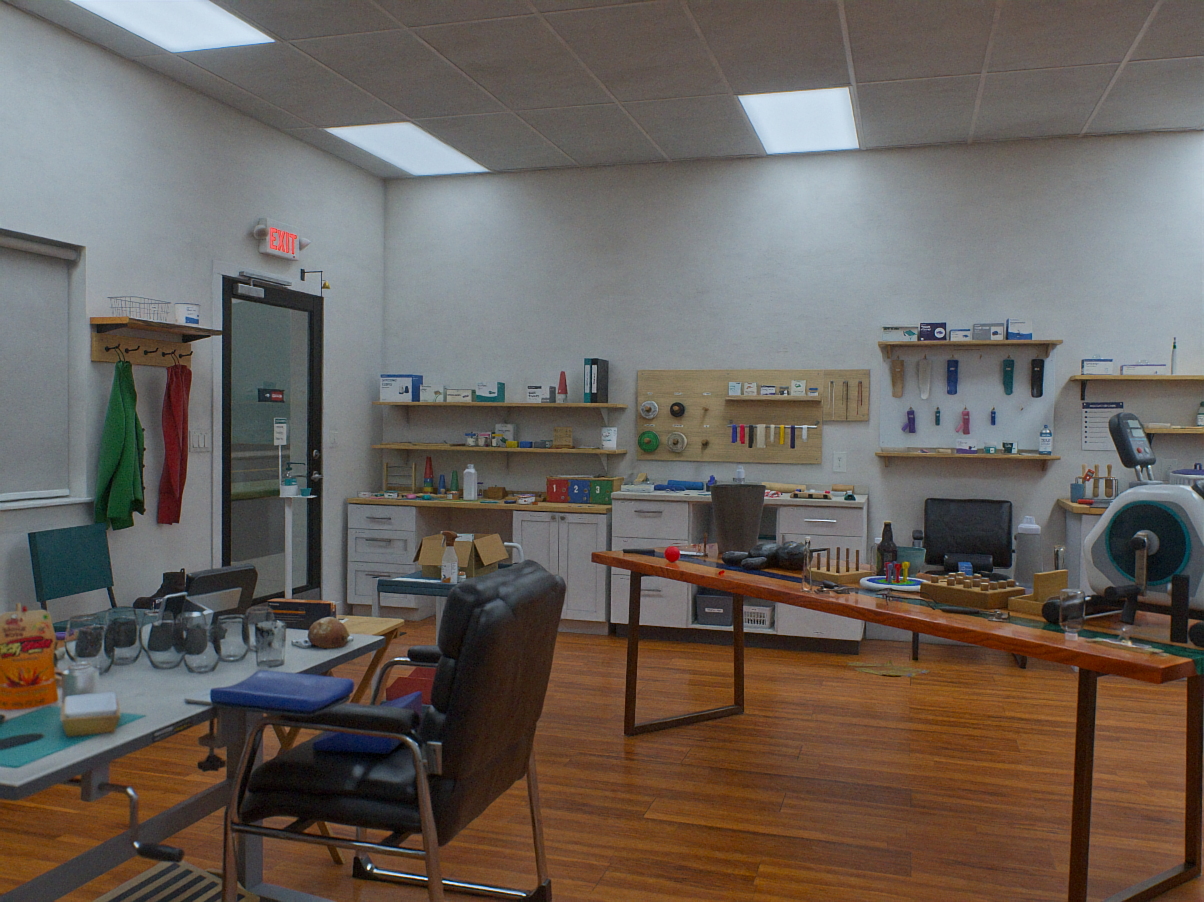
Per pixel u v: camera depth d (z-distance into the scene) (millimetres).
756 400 6507
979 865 3094
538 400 6773
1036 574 3150
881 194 6275
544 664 2610
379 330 7223
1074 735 4415
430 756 2249
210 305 5475
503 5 4174
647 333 6722
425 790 2216
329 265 6585
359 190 6921
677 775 3848
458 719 2241
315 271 6263
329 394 6592
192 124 5307
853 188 6322
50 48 4427
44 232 4417
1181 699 5028
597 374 6559
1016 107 5411
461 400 6921
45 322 4537
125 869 2988
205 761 2138
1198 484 2830
